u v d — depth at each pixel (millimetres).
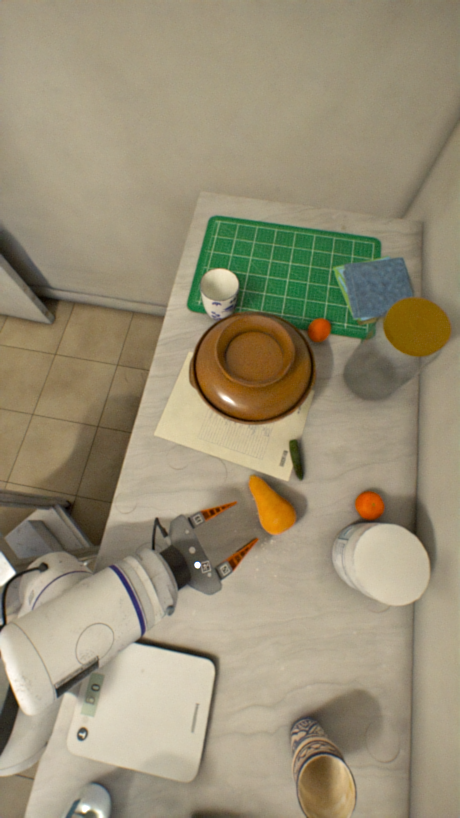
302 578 628
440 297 719
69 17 743
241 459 694
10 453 1580
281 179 994
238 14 690
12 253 1550
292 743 525
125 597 416
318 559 637
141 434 712
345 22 672
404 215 1024
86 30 758
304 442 704
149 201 1150
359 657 590
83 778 543
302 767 455
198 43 743
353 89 768
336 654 591
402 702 570
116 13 722
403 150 864
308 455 696
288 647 595
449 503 567
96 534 1470
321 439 706
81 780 542
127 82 837
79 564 525
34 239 1434
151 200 1145
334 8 657
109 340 1754
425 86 740
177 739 543
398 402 729
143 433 713
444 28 655
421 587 513
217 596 620
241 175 1005
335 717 565
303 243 854
